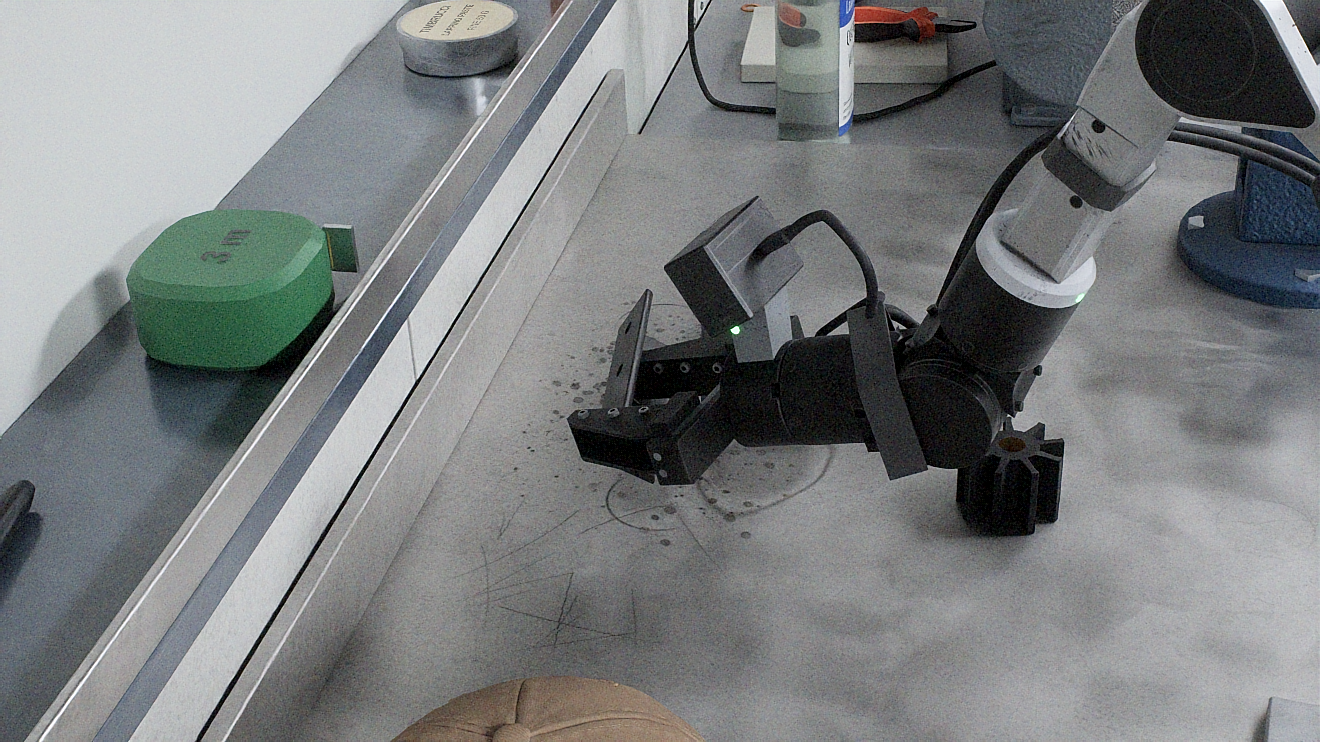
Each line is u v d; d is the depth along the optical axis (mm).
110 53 727
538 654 1022
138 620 545
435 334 1201
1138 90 764
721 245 934
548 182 1408
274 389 686
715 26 1967
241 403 679
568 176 1441
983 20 1604
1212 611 1027
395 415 1139
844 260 1407
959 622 1029
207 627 896
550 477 1172
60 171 697
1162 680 980
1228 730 945
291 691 961
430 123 896
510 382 1275
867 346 925
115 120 735
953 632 1022
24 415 678
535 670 1010
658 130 1736
